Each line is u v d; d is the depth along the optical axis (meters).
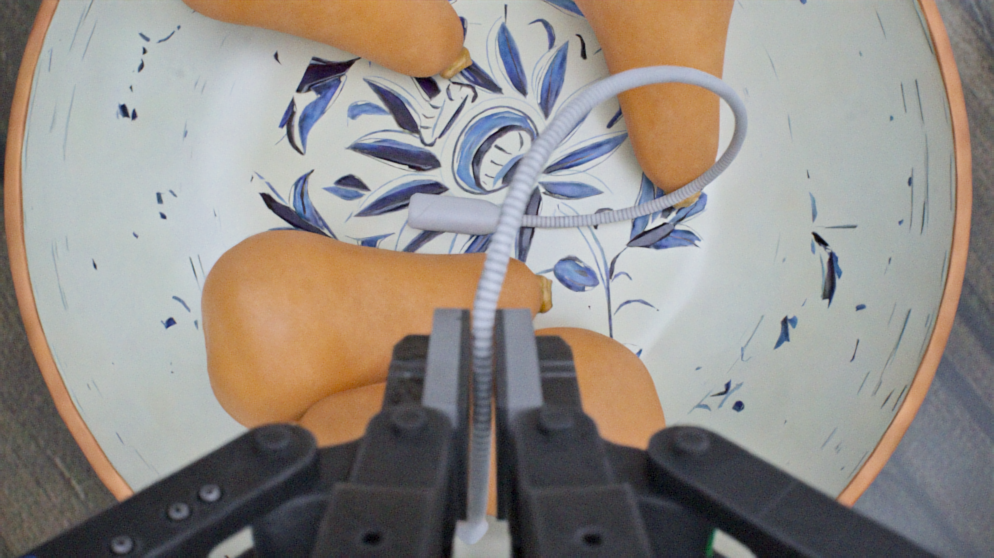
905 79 0.273
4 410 0.321
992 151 0.328
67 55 0.267
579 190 0.312
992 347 0.326
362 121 0.312
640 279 0.312
